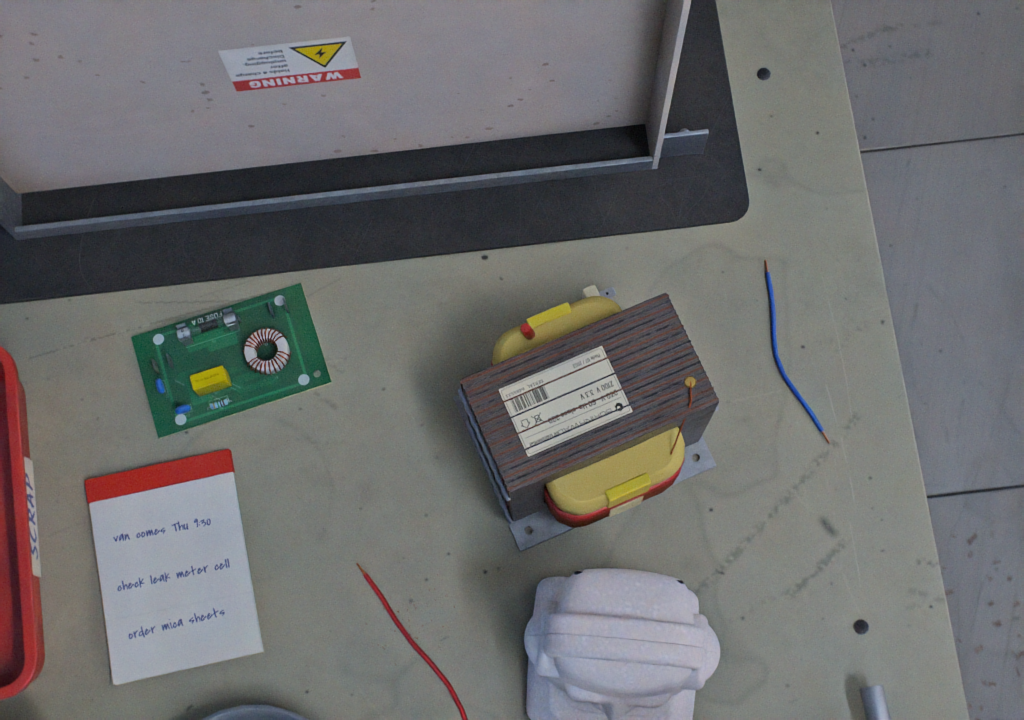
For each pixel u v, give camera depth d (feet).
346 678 2.332
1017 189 5.342
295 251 2.522
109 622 2.344
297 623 2.357
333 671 2.335
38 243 2.533
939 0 5.559
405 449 2.433
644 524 2.393
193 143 2.419
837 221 2.533
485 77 2.306
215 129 2.377
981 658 4.884
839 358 2.466
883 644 2.335
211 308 2.506
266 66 2.182
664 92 2.279
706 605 2.356
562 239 2.522
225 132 2.392
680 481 2.407
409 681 2.329
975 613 4.925
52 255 2.527
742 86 2.606
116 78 2.169
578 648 1.954
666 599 1.989
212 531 2.383
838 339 2.475
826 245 2.522
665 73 2.243
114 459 2.436
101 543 2.381
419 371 2.470
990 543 4.989
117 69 2.142
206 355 2.477
